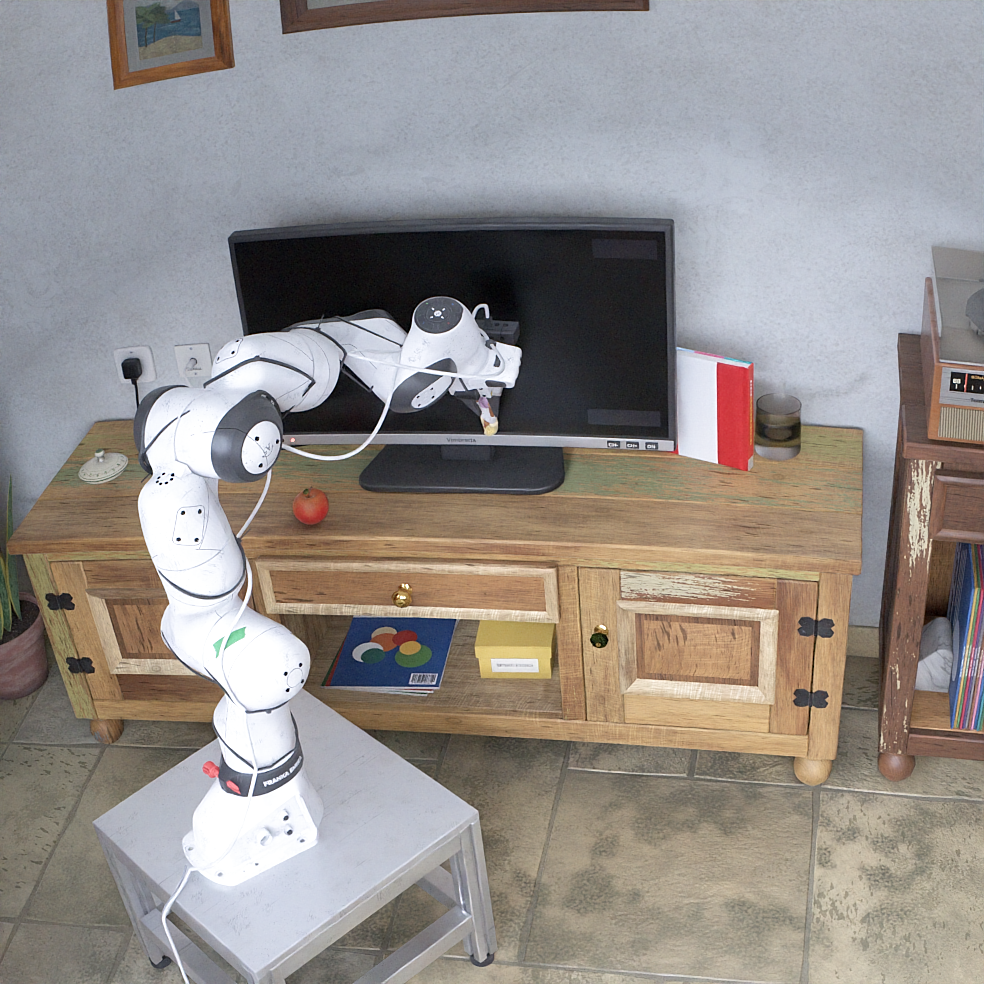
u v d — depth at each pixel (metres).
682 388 2.396
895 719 2.596
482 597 2.451
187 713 2.771
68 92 2.132
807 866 2.608
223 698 2.069
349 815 2.237
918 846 2.630
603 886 2.592
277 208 2.348
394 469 2.483
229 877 2.152
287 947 2.073
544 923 2.542
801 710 2.574
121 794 2.793
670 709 2.615
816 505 2.394
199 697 2.735
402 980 2.327
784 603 2.401
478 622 2.865
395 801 2.252
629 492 2.432
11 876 2.665
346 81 2.133
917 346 2.353
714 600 2.418
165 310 2.532
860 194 2.212
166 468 1.744
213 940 2.119
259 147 2.246
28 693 3.006
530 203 2.307
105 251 2.429
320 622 2.827
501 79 2.117
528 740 2.840
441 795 2.257
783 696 2.555
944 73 1.996
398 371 1.990
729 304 2.420
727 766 2.776
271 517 2.434
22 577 3.087
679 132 2.167
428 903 2.581
